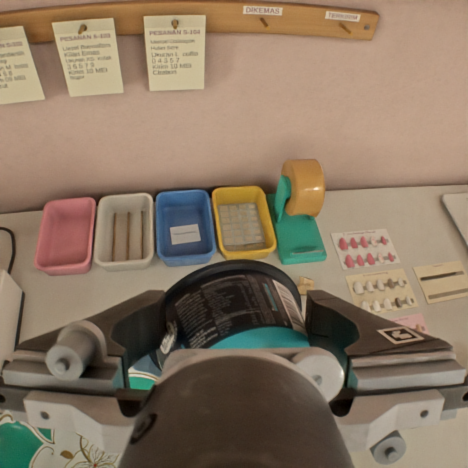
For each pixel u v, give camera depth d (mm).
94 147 565
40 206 648
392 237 680
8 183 586
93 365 114
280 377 82
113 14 391
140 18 402
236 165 655
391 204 731
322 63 510
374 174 737
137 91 499
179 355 98
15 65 400
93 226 584
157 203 622
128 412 106
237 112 561
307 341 188
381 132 642
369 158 695
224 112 557
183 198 653
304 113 582
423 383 109
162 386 85
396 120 623
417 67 534
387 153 690
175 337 188
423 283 623
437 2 445
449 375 109
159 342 178
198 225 648
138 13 397
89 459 406
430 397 103
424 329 569
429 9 453
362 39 470
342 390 112
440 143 688
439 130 658
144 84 492
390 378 109
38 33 388
